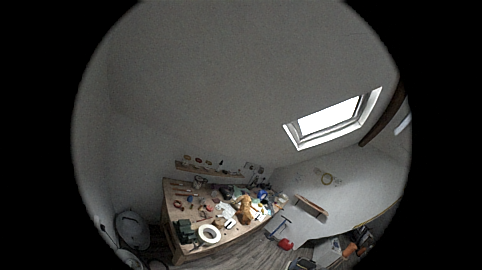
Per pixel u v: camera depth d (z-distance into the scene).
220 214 0.605
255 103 0.391
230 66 0.247
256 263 0.618
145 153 0.495
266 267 0.545
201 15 0.099
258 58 0.225
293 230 1.173
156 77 0.226
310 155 1.246
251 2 0.078
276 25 0.131
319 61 0.197
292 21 0.110
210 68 0.246
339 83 0.246
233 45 0.189
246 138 0.670
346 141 0.866
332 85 0.266
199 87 0.304
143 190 0.510
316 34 0.121
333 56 0.161
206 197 0.723
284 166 1.823
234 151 0.893
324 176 1.256
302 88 0.310
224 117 0.465
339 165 1.142
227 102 0.381
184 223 0.322
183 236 0.263
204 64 0.231
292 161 1.475
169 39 0.133
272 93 0.343
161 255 0.277
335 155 1.245
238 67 0.252
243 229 0.535
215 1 0.069
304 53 0.188
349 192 0.841
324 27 0.089
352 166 0.959
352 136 0.734
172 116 0.423
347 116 0.610
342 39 0.090
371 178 0.592
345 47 0.108
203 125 0.514
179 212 0.428
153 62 0.174
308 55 0.191
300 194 1.424
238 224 0.572
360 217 0.447
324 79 0.253
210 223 0.476
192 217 0.451
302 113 0.442
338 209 0.853
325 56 0.174
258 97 0.362
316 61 0.201
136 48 0.101
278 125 0.540
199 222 0.441
